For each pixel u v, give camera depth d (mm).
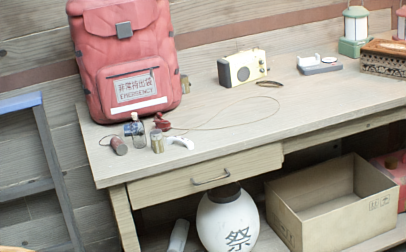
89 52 1455
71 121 1828
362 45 1819
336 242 1800
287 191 2005
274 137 1410
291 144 1482
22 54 1677
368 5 2013
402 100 1506
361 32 1806
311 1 1931
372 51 1640
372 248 1815
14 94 1723
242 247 1763
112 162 1368
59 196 1764
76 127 1843
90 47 1447
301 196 2049
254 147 1418
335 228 1768
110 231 2064
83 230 2024
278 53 1979
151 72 1480
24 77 1708
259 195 2226
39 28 1661
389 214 1845
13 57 1671
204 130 1468
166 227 2141
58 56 1720
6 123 1754
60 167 1885
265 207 2143
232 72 1704
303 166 2238
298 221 1726
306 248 1756
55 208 1947
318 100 1550
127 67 1465
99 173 1324
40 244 1988
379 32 2086
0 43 1639
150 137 1364
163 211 2104
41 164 1857
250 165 1438
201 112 1581
